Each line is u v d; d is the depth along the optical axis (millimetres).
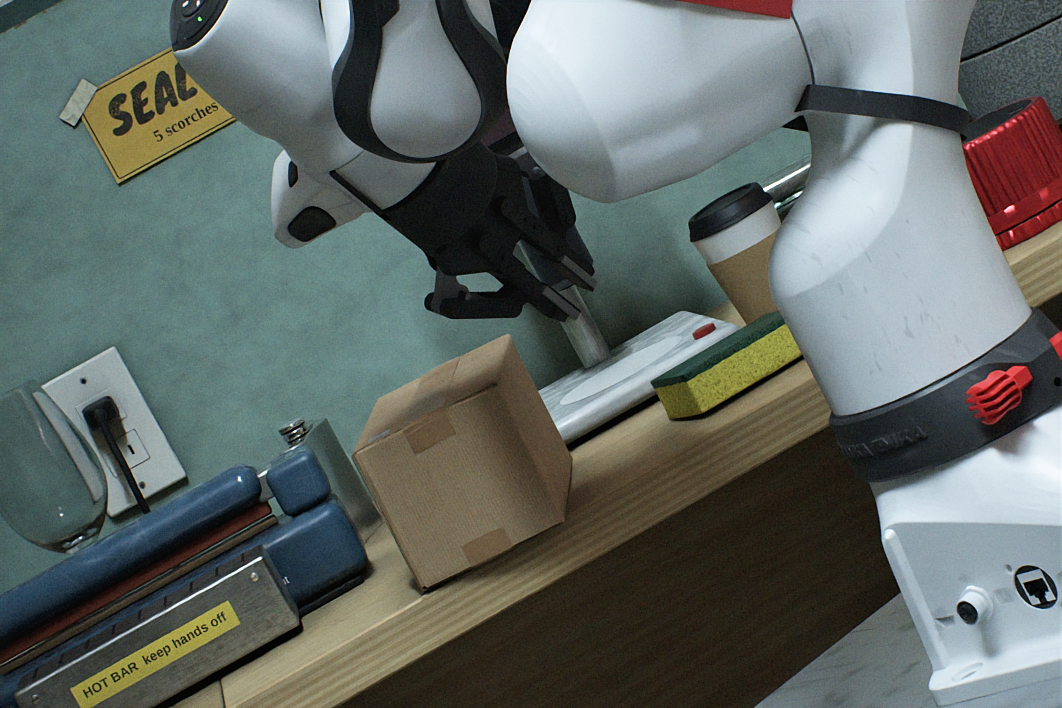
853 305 1516
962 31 1547
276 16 1812
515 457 2029
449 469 2030
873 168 1516
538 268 2344
